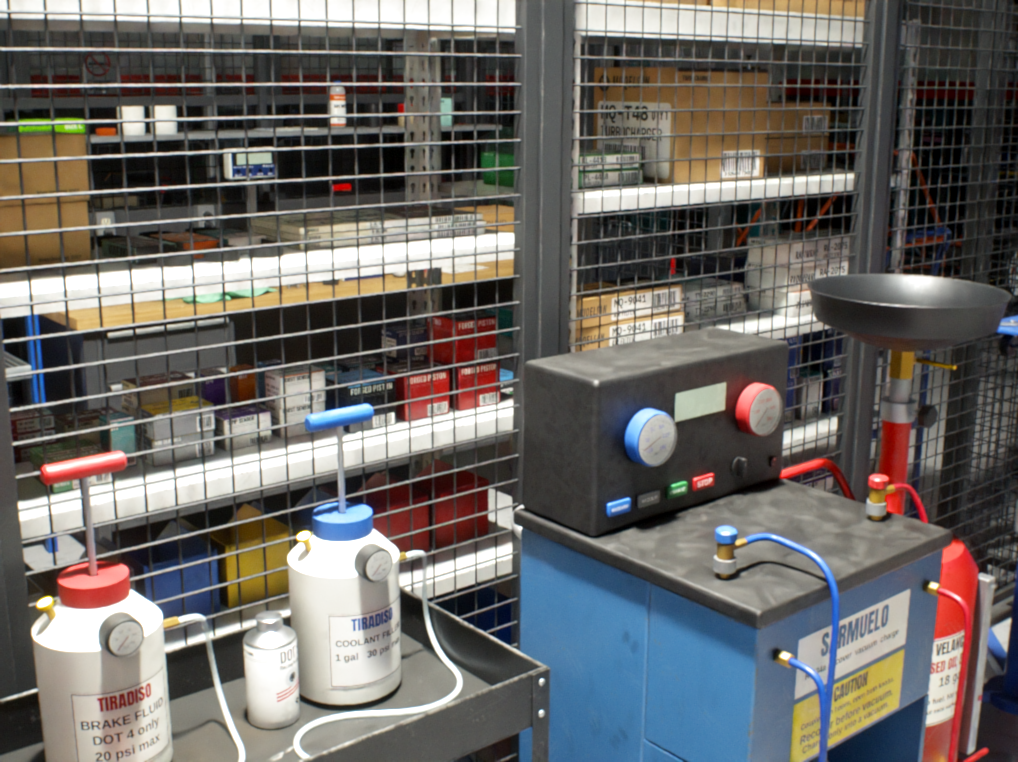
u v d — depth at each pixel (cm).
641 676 197.5
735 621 179.8
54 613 158.8
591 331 260.6
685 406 210.3
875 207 294.4
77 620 157.5
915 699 211.3
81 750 158.7
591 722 209.2
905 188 304.9
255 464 211.2
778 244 276.3
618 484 203.3
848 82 1173.5
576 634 208.8
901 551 197.6
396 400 239.3
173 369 426.8
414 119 270.0
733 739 183.5
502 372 546.7
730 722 183.5
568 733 214.6
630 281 279.9
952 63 1086.4
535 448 210.0
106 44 781.1
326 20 192.7
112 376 412.8
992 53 380.6
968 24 1068.7
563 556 208.5
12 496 173.4
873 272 298.9
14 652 177.7
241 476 206.6
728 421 218.9
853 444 308.7
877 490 209.4
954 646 251.9
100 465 158.4
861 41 294.0
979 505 493.0
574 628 209.0
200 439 213.6
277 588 231.2
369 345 558.9
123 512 193.9
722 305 305.8
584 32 237.0
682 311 277.8
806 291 305.6
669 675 192.4
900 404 252.5
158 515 433.2
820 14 282.2
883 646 200.5
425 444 230.8
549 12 218.8
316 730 179.3
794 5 288.4
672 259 551.9
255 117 188.2
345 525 182.0
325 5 192.9
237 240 217.5
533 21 218.0
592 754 210.3
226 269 201.5
